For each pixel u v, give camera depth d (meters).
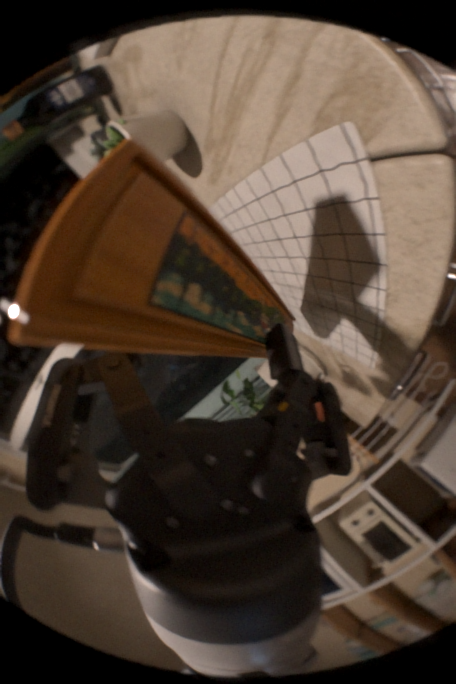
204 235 0.050
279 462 0.051
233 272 0.071
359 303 0.143
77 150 0.131
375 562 0.301
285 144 0.058
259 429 0.063
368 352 0.193
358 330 0.178
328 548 0.365
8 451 0.336
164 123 0.056
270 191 0.104
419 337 0.110
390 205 0.057
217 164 0.104
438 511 0.334
